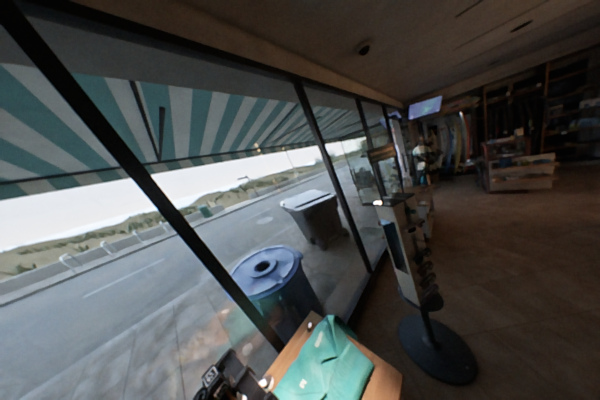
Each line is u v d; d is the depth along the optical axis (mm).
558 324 973
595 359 814
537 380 800
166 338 1655
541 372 820
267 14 785
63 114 926
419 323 1159
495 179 2463
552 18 1651
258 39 896
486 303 1183
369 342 1145
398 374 560
